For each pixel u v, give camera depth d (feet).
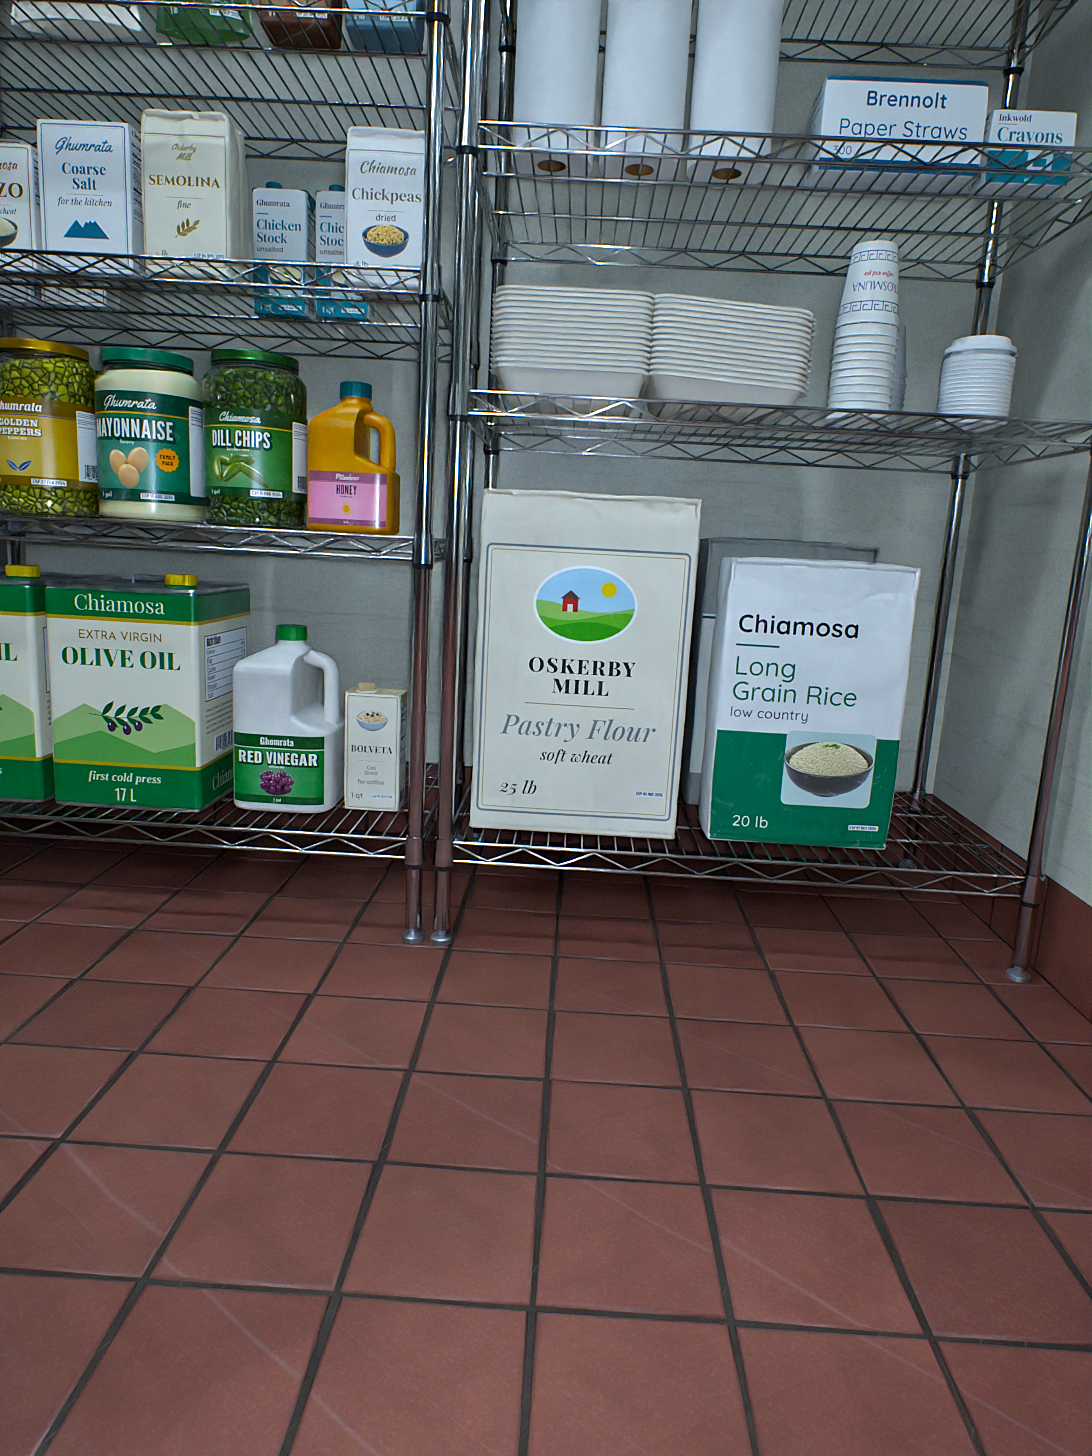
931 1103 3.392
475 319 5.390
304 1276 2.447
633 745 4.508
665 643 4.419
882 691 4.463
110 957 4.177
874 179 4.214
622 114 4.059
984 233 4.777
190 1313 2.314
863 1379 2.229
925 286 5.369
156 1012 3.725
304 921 4.662
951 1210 2.832
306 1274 2.454
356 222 4.210
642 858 5.909
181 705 4.533
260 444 4.313
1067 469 4.499
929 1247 2.674
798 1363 2.264
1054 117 4.125
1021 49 5.028
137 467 4.334
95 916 4.589
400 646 5.866
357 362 5.553
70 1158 2.853
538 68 4.025
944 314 5.394
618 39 4.030
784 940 4.748
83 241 4.282
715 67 4.019
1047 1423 2.140
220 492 4.358
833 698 4.472
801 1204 2.823
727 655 4.463
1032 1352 2.332
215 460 4.343
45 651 4.606
